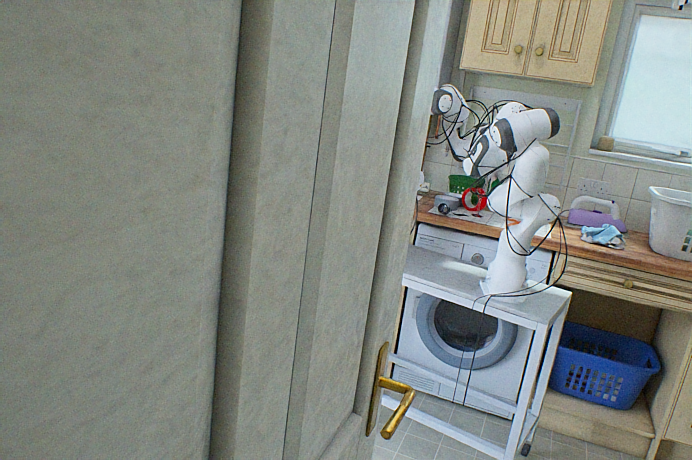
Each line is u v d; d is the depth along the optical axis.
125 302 0.272
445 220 2.447
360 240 0.613
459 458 2.271
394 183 0.702
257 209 0.370
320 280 0.522
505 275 1.990
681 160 2.690
